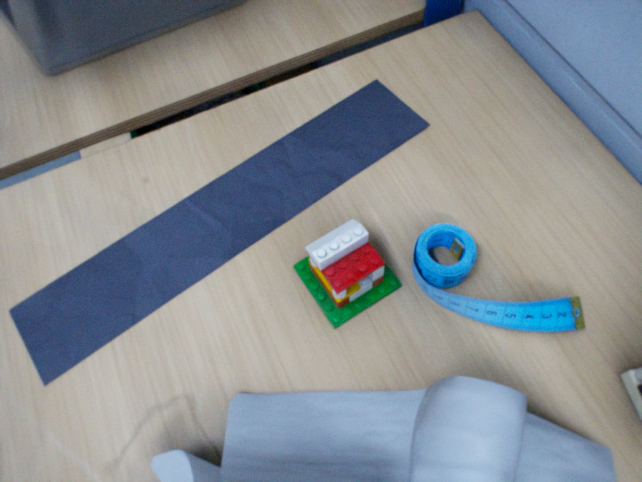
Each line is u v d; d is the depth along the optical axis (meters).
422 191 0.330
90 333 0.299
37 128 0.378
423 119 0.356
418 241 0.293
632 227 0.309
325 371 0.280
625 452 0.252
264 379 0.280
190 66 0.398
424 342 0.284
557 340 0.280
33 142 0.372
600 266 0.298
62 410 0.280
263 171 0.345
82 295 0.311
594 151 0.336
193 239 0.324
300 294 0.302
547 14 0.341
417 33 0.399
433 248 0.311
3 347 0.299
